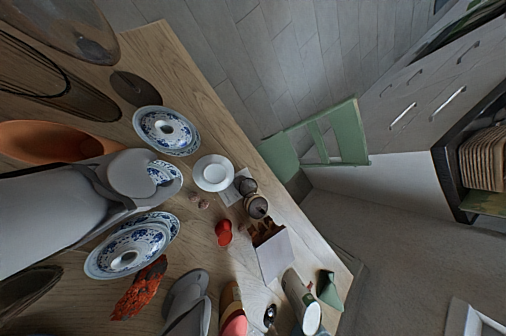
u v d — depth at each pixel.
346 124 0.572
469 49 1.159
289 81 1.336
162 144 0.266
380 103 1.338
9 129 0.217
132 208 0.135
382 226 1.043
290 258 0.407
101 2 0.803
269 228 0.473
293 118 1.420
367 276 0.885
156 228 0.284
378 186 1.033
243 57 1.102
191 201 0.340
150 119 0.251
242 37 1.089
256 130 1.219
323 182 1.467
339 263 0.754
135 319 0.352
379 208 1.135
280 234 0.379
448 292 0.790
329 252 0.710
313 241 0.647
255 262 0.493
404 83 1.371
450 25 1.755
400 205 1.054
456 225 0.924
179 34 0.919
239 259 0.459
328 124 1.697
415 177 0.845
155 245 0.278
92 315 0.323
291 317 0.602
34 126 0.225
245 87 1.129
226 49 1.041
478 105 0.785
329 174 1.287
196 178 0.292
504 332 0.745
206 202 0.358
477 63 1.055
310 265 0.647
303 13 1.319
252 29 1.120
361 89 1.870
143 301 0.280
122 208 0.133
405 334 0.767
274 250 0.374
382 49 1.899
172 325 0.327
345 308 0.799
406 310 0.798
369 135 1.050
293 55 1.322
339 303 0.657
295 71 1.355
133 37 0.300
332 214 1.290
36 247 0.104
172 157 0.333
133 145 0.304
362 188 1.146
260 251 0.350
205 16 0.976
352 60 1.704
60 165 0.134
